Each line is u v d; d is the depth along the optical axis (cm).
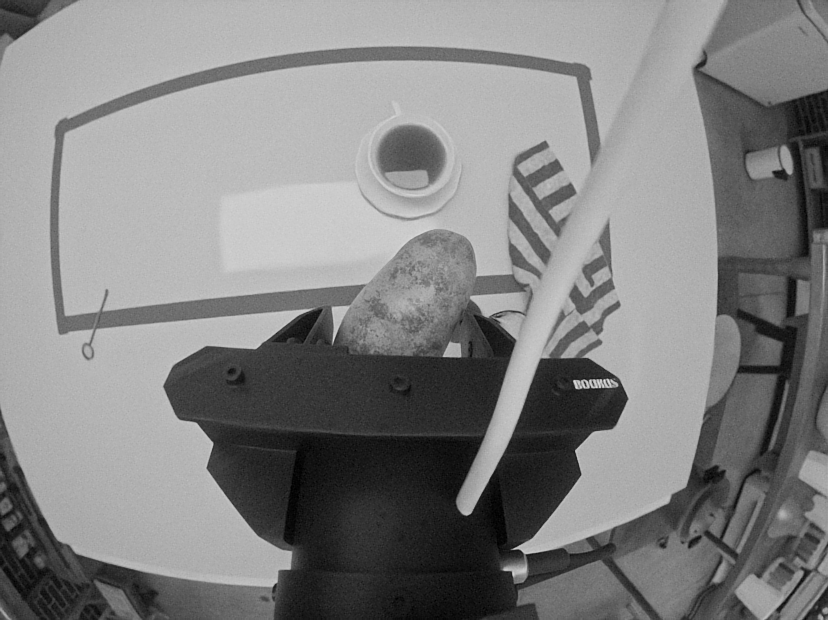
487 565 6.5
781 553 58.7
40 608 68.3
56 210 35.5
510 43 43.0
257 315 43.5
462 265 13.5
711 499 99.6
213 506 45.9
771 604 40.3
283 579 6.0
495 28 42.3
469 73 43.0
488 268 47.2
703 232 52.6
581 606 162.3
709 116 129.0
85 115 34.1
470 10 41.3
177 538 45.7
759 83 110.1
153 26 33.7
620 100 46.7
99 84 33.6
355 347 13.4
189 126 38.2
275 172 41.3
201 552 46.7
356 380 7.3
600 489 56.3
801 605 39.8
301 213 42.6
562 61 44.5
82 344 39.3
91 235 37.5
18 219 33.7
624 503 58.3
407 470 7.4
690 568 181.9
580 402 7.2
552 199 46.8
